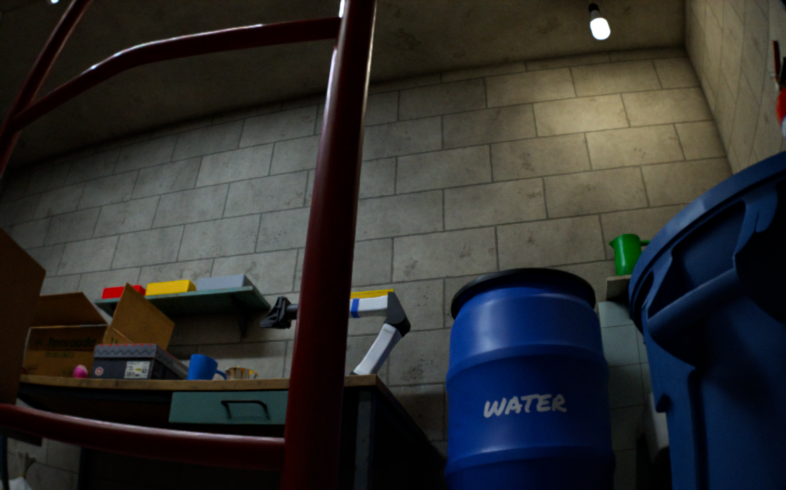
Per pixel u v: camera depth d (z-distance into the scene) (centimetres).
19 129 50.1
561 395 157.6
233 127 321.0
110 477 230.7
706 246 68.1
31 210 339.4
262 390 166.8
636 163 246.0
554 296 174.1
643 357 203.3
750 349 59.6
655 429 157.3
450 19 274.5
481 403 163.4
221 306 254.5
